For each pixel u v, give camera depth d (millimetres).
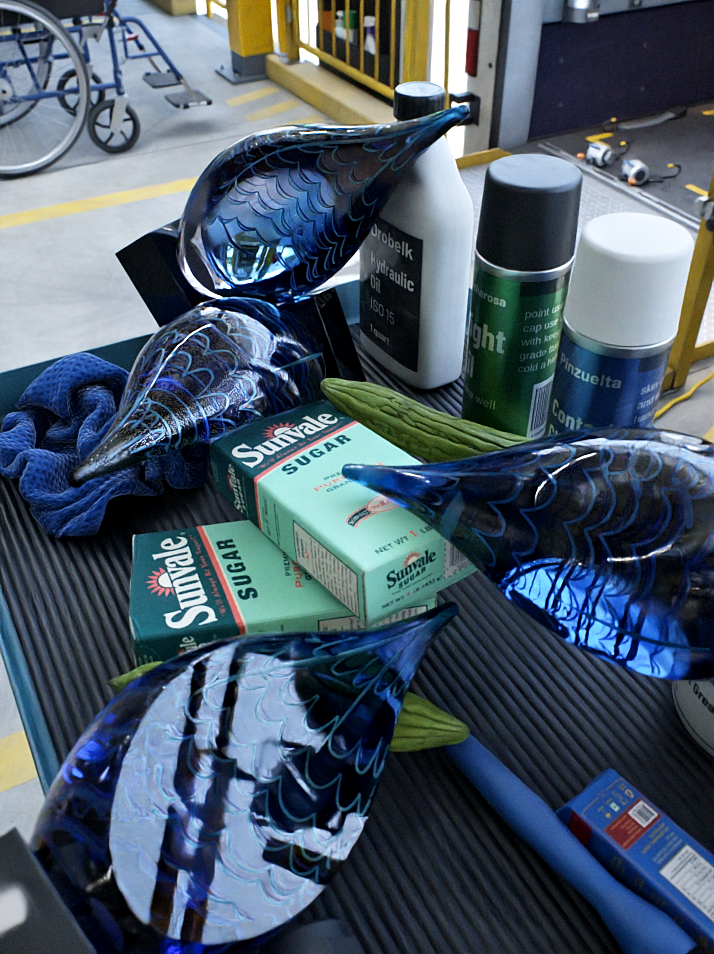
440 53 6842
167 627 505
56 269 2775
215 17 5199
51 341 2455
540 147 3538
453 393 750
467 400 666
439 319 706
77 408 686
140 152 3517
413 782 477
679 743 494
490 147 3491
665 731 500
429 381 742
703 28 3754
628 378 520
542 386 640
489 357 625
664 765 484
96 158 3471
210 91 4085
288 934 374
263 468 549
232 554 548
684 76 3813
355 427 588
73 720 507
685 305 2129
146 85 4156
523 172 564
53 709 513
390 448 563
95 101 3986
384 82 3652
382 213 691
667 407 2192
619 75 3658
